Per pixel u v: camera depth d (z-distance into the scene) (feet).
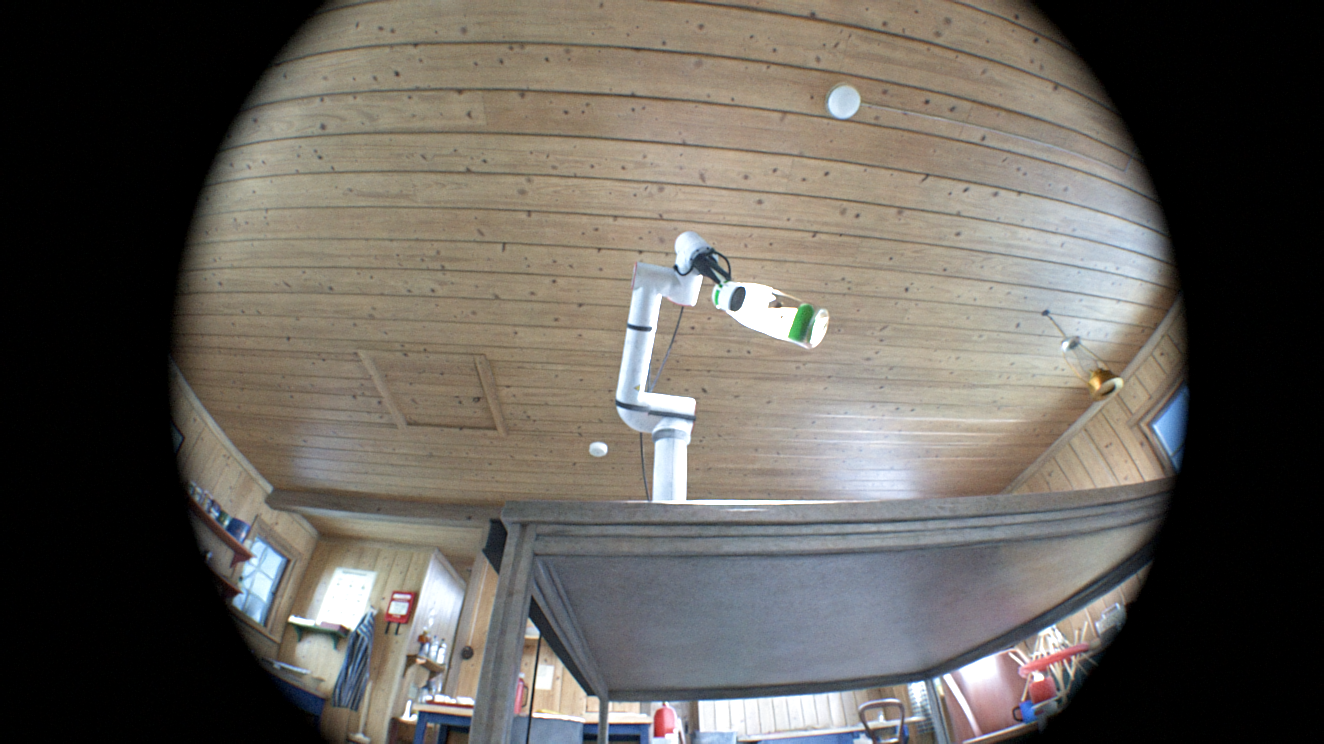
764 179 5.426
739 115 4.881
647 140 5.063
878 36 4.273
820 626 2.952
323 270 6.077
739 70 4.541
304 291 6.316
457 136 4.909
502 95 4.626
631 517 1.695
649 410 4.201
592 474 10.170
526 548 1.615
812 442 9.482
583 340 7.236
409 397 8.130
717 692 4.951
